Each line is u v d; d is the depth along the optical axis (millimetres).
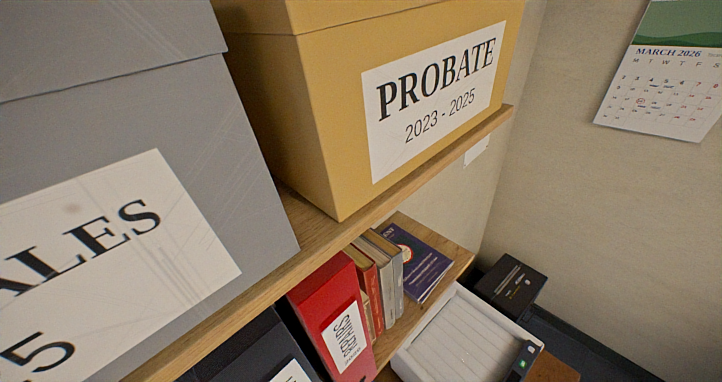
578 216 1314
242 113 156
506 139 1340
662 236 1107
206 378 202
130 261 146
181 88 131
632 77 929
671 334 1274
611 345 1542
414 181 306
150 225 146
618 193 1144
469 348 890
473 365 851
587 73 1022
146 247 149
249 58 223
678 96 875
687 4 775
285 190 317
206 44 128
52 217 118
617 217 1192
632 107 967
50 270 124
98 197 126
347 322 322
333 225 261
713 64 794
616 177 1121
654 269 1189
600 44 957
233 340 222
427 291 610
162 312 171
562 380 955
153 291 162
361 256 429
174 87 129
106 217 131
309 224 266
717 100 821
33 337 130
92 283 138
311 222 268
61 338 139
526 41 1020
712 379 1242
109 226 133
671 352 1316
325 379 503
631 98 958
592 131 1102
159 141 133
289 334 249
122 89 117
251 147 168
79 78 105
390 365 1051
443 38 257
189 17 120
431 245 725
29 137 104
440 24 246
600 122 1056
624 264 1270
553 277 1598
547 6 1010
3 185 104
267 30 174
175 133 137
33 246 117
